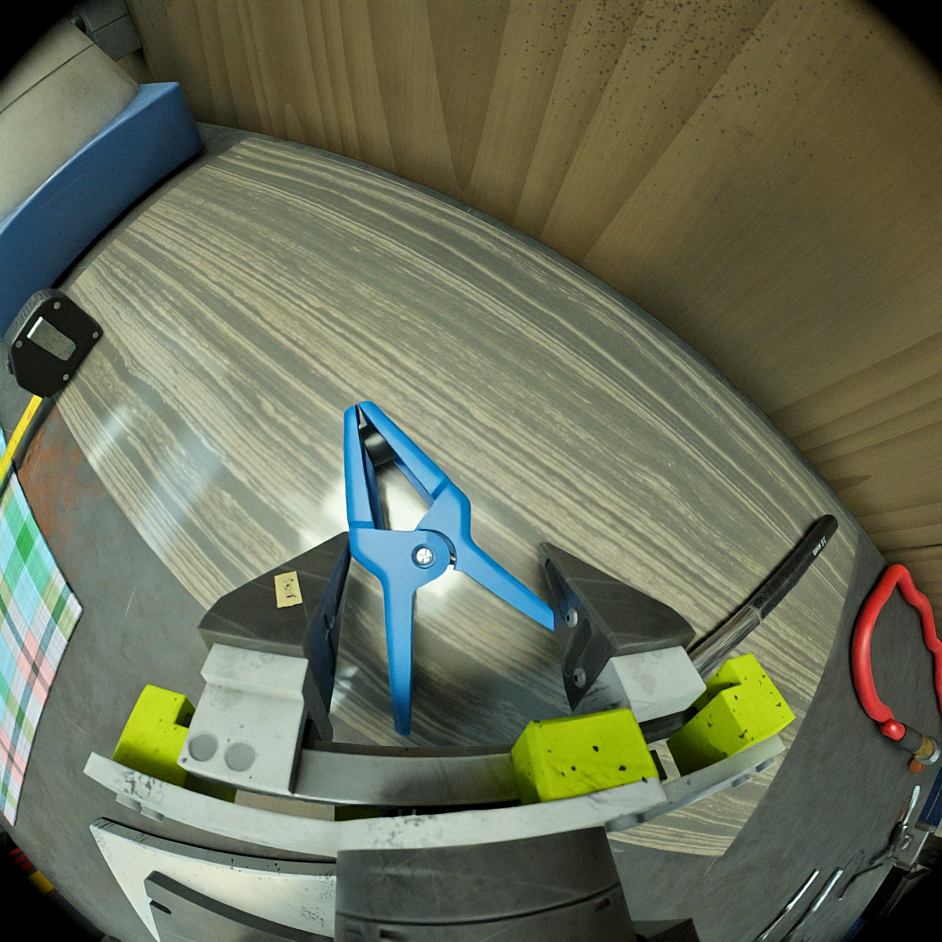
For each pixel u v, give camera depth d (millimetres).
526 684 133
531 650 137
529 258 188
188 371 146
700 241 150
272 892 77
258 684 55
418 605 136
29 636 92
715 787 52
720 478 169
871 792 125
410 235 182
